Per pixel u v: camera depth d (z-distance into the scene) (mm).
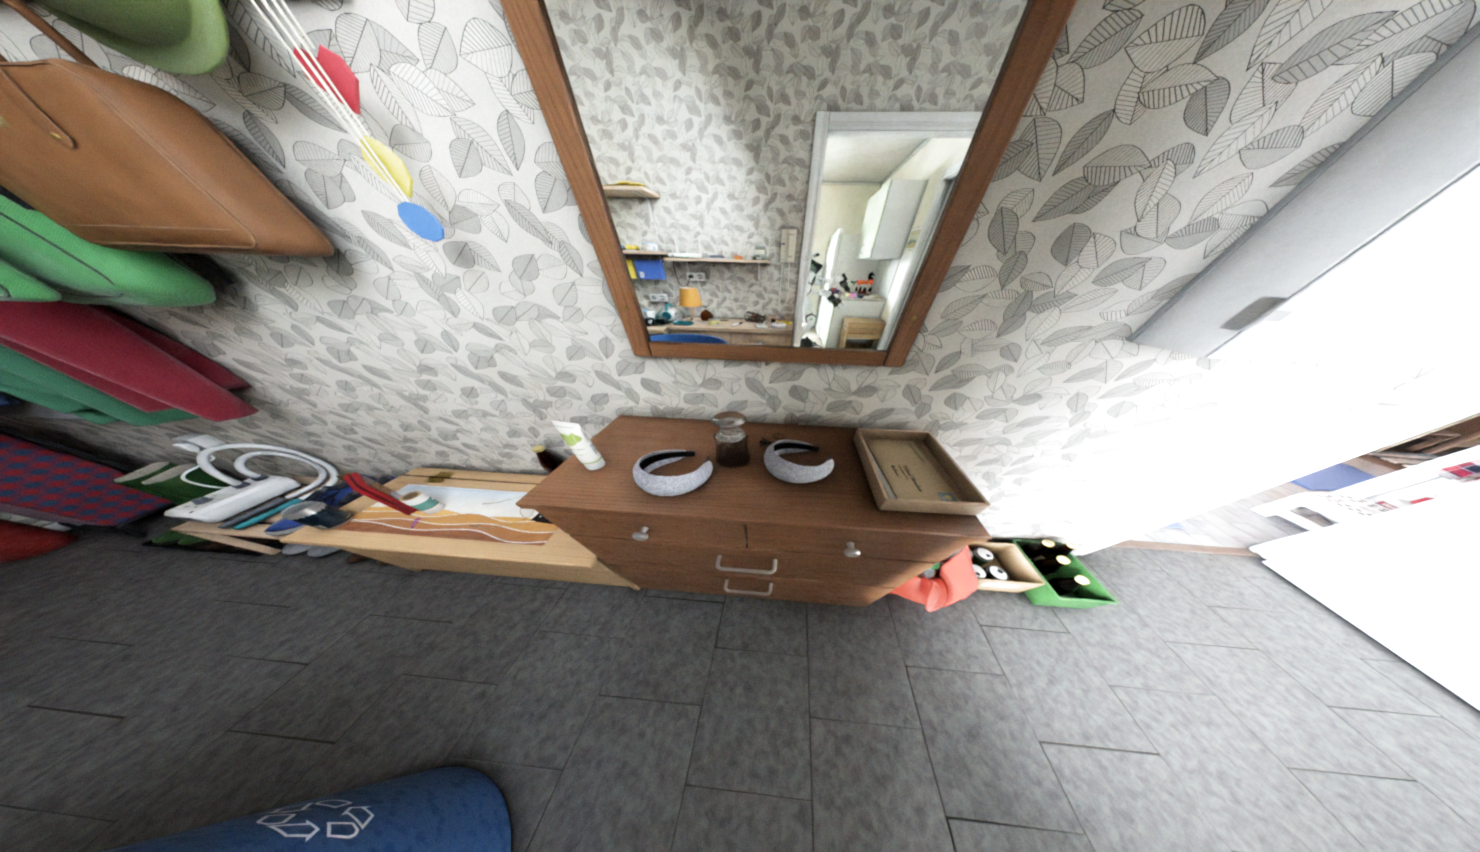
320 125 363
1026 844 586
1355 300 328
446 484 958
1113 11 262
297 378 733
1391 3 250
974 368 560
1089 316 469
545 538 781
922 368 569
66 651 829
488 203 413
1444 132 262
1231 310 378
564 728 716
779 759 680
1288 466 695
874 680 813
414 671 808
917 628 934
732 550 595
